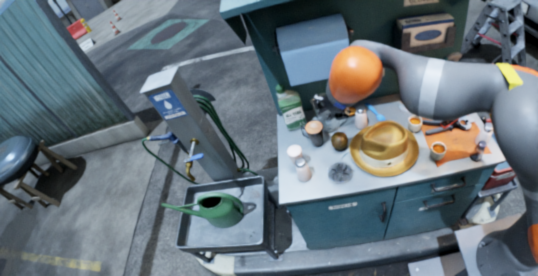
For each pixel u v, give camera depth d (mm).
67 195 2940
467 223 1355
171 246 2051
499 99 390
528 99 330
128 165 2920
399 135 915
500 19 1763
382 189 949
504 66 404
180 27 5713
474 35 2129
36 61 2207
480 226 837
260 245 1333
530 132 319
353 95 602
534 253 455
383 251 1439
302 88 1174
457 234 856
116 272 2006
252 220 1515
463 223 1360
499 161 803
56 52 2169
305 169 972
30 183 3505
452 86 434
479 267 739
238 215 1497
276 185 1985
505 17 1705
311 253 1572
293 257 1588
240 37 863
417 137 995
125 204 2518
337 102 693
